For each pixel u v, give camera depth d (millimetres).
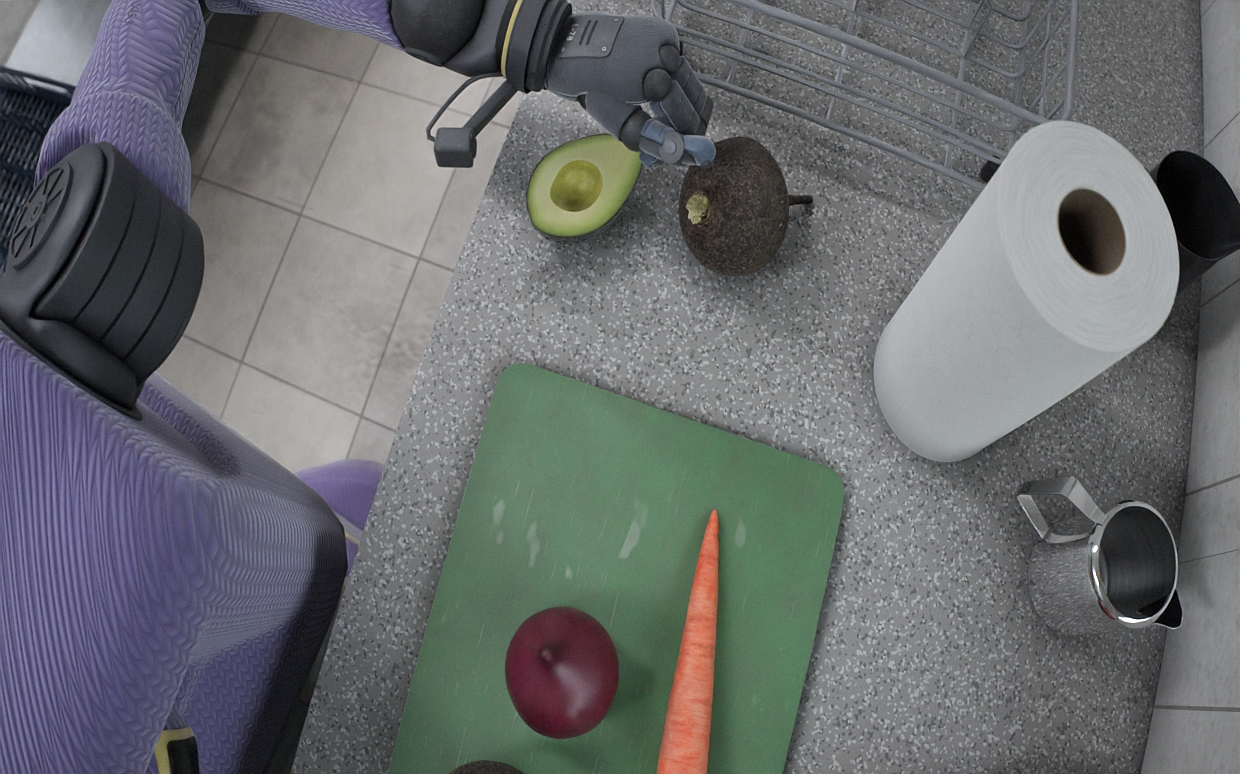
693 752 485
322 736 518
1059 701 532
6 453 318
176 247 408
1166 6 688
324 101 1670
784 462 560
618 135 500
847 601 548
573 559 541
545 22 489
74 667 316
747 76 646
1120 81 661
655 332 592
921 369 494
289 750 858
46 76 1467
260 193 1614
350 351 1534
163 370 1517
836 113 640
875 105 643
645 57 481
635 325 593
